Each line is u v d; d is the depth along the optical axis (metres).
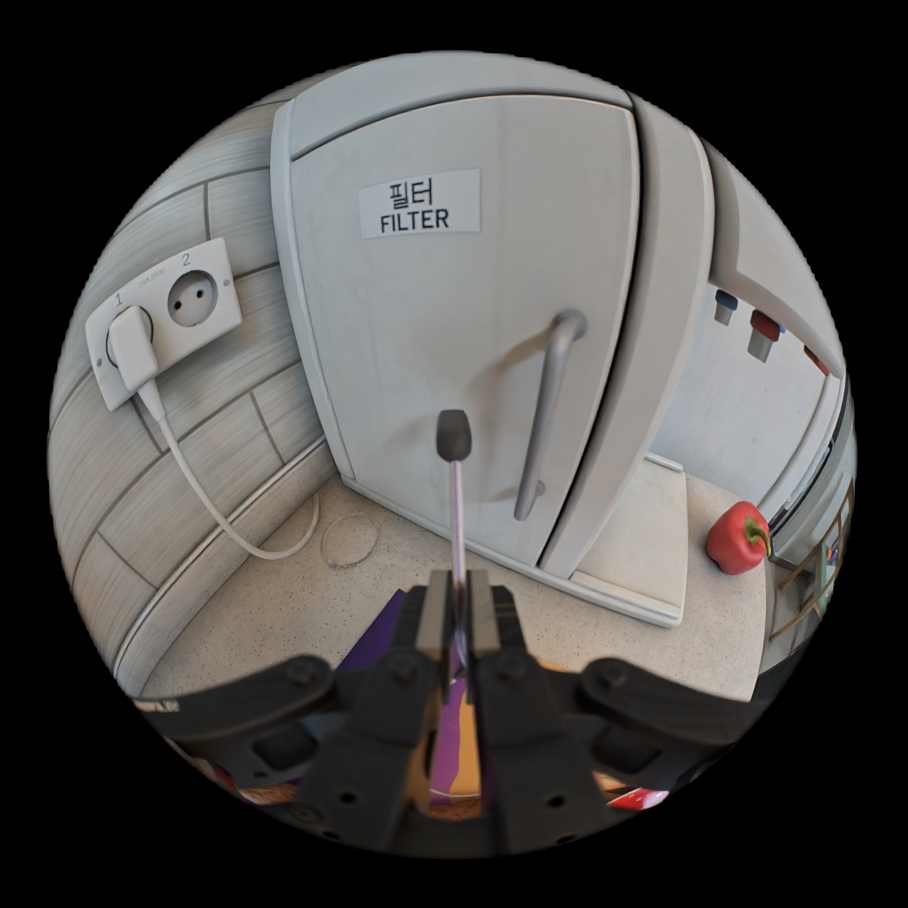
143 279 0.077
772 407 0.228
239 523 0.238
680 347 0.087
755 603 0.178
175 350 0.122
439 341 0.147
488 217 0.094
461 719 0.159
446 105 0.059
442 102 0.060
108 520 0.110
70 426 0.062
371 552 0.273
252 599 0.224
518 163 0.072
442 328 0.141
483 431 0.170
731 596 0.197
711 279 0.074
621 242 0.076
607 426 0.127
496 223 0.095
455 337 0.141
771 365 0.204
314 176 0.107
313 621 0.216
